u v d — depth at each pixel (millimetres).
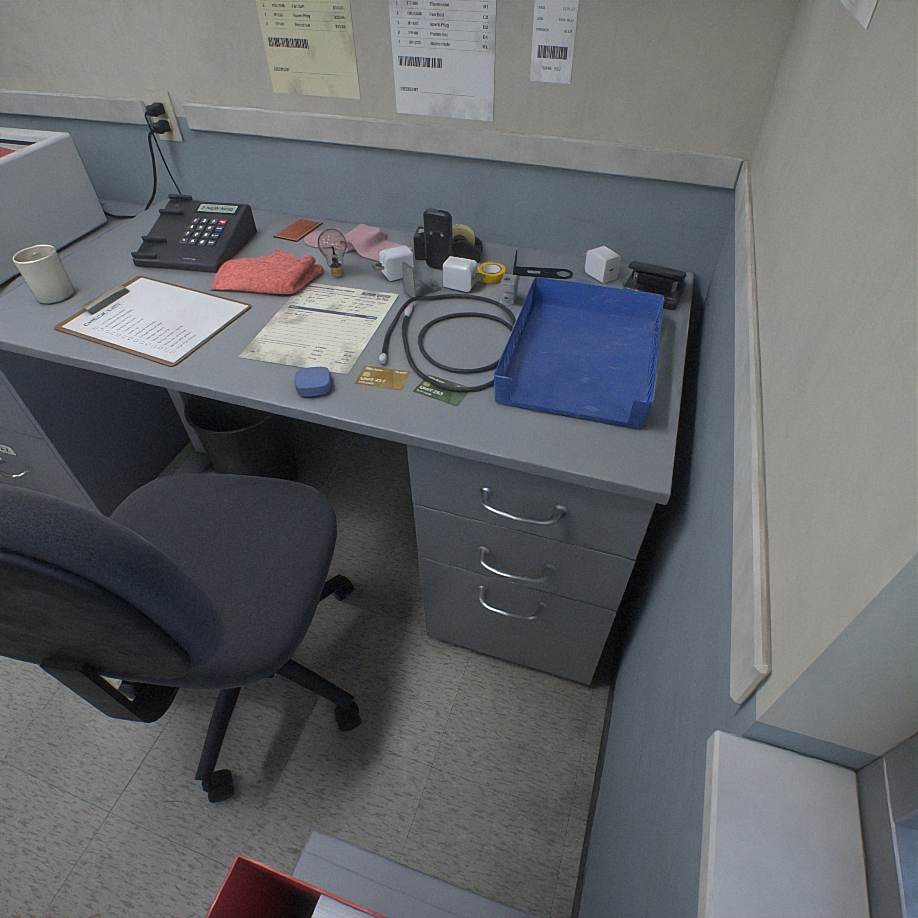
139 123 1444
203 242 1303
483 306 1179
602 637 1189
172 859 1138
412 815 1195
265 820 1187
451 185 1318
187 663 736
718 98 1045
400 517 1743
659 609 947
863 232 416
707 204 1175
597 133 1150
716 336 1020
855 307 401
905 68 400
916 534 263
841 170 502
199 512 1161
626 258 1307
